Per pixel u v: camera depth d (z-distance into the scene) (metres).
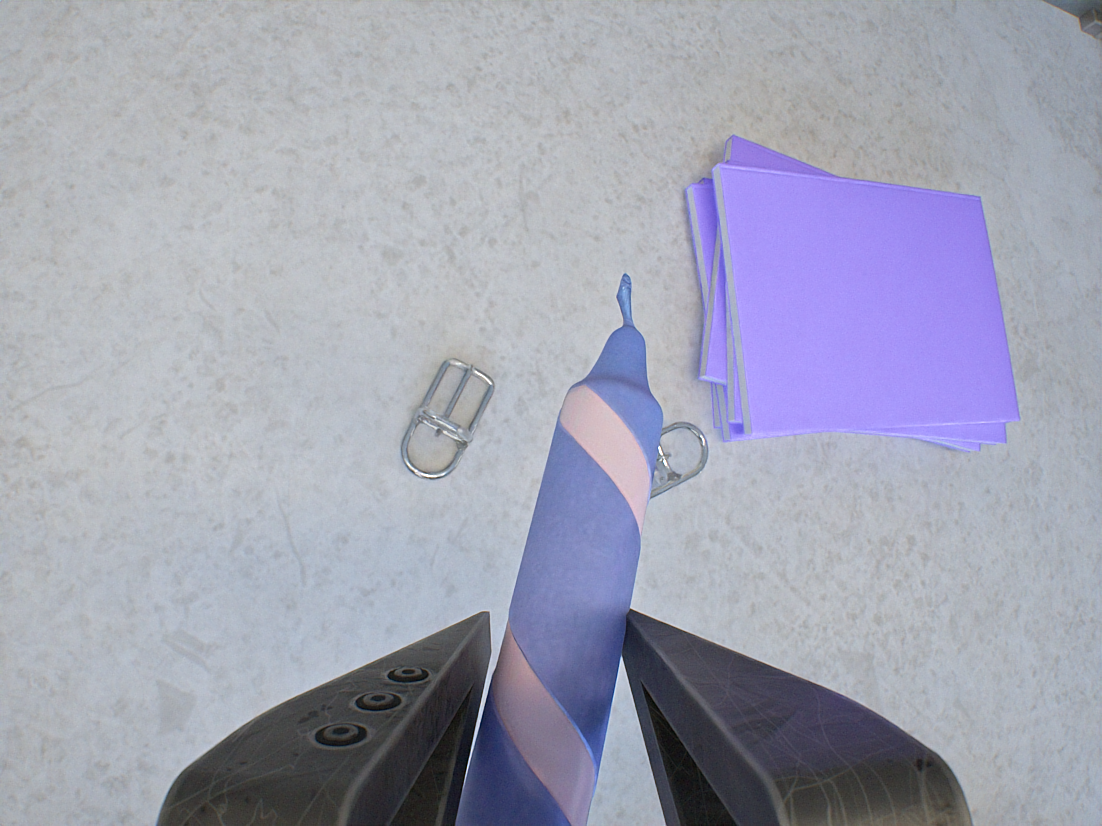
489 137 0.422
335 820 0.062
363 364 0.377
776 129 0.493
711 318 0.421
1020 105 0.591
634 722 0.391
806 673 0.430
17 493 0.316
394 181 0.399
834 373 0.416
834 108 0.515
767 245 0.416
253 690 0.335
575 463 0.139
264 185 0.376
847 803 0.062
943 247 0.464
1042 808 0.474
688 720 0.091
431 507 0.376
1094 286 0.582
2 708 0.299
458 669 0.110
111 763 0.310
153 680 0.322
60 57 0.352
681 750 0.108
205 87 0.374
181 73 0.371
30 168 0.340
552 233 0.425
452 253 0.403
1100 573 0.528
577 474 0.137
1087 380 0.558
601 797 0.378
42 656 0.308
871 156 0.519
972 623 0.478
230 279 0.363
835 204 0.439
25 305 0.330
